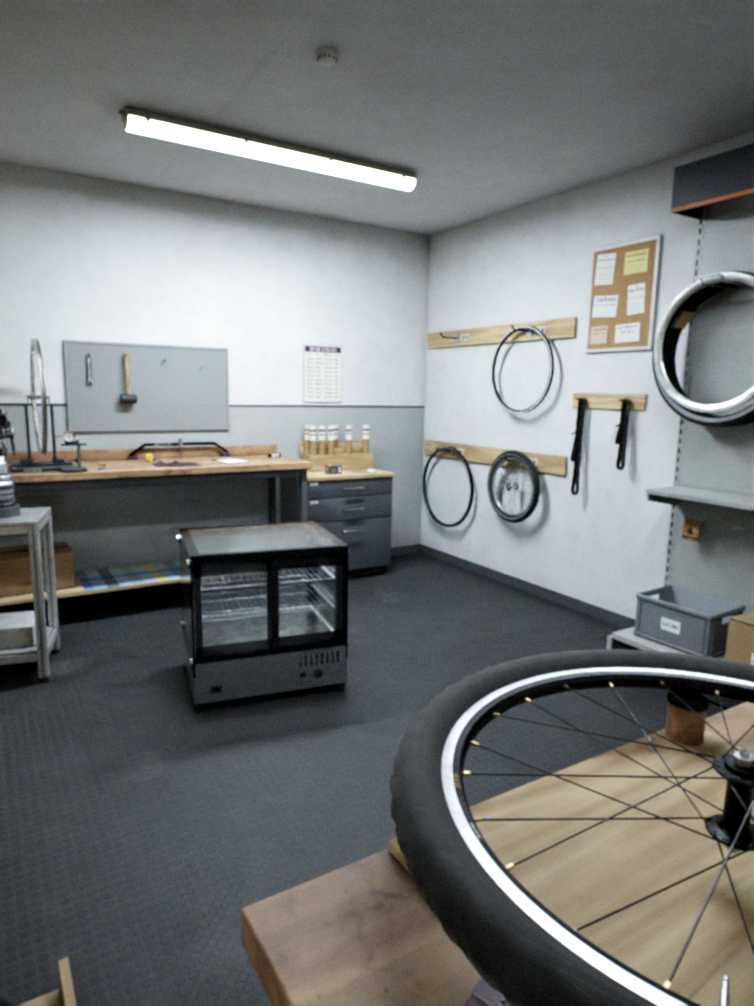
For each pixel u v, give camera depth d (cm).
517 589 464.5
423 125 307.0
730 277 297.6
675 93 270.0
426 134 317.7
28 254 381.5
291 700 291.9
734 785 64.8
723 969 56.8
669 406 332.2
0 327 379.9
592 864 69.2
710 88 265.0
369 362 511.0
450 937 50.2
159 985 151.5
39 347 342.5
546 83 263.4
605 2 208.5
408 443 542.0
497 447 472.5
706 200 301.0
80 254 395.5
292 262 465.8
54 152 351.7
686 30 223.5
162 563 439.7
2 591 362.4
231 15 219.6
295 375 480.3
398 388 528.7
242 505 474.4
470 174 374.4
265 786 228.2
